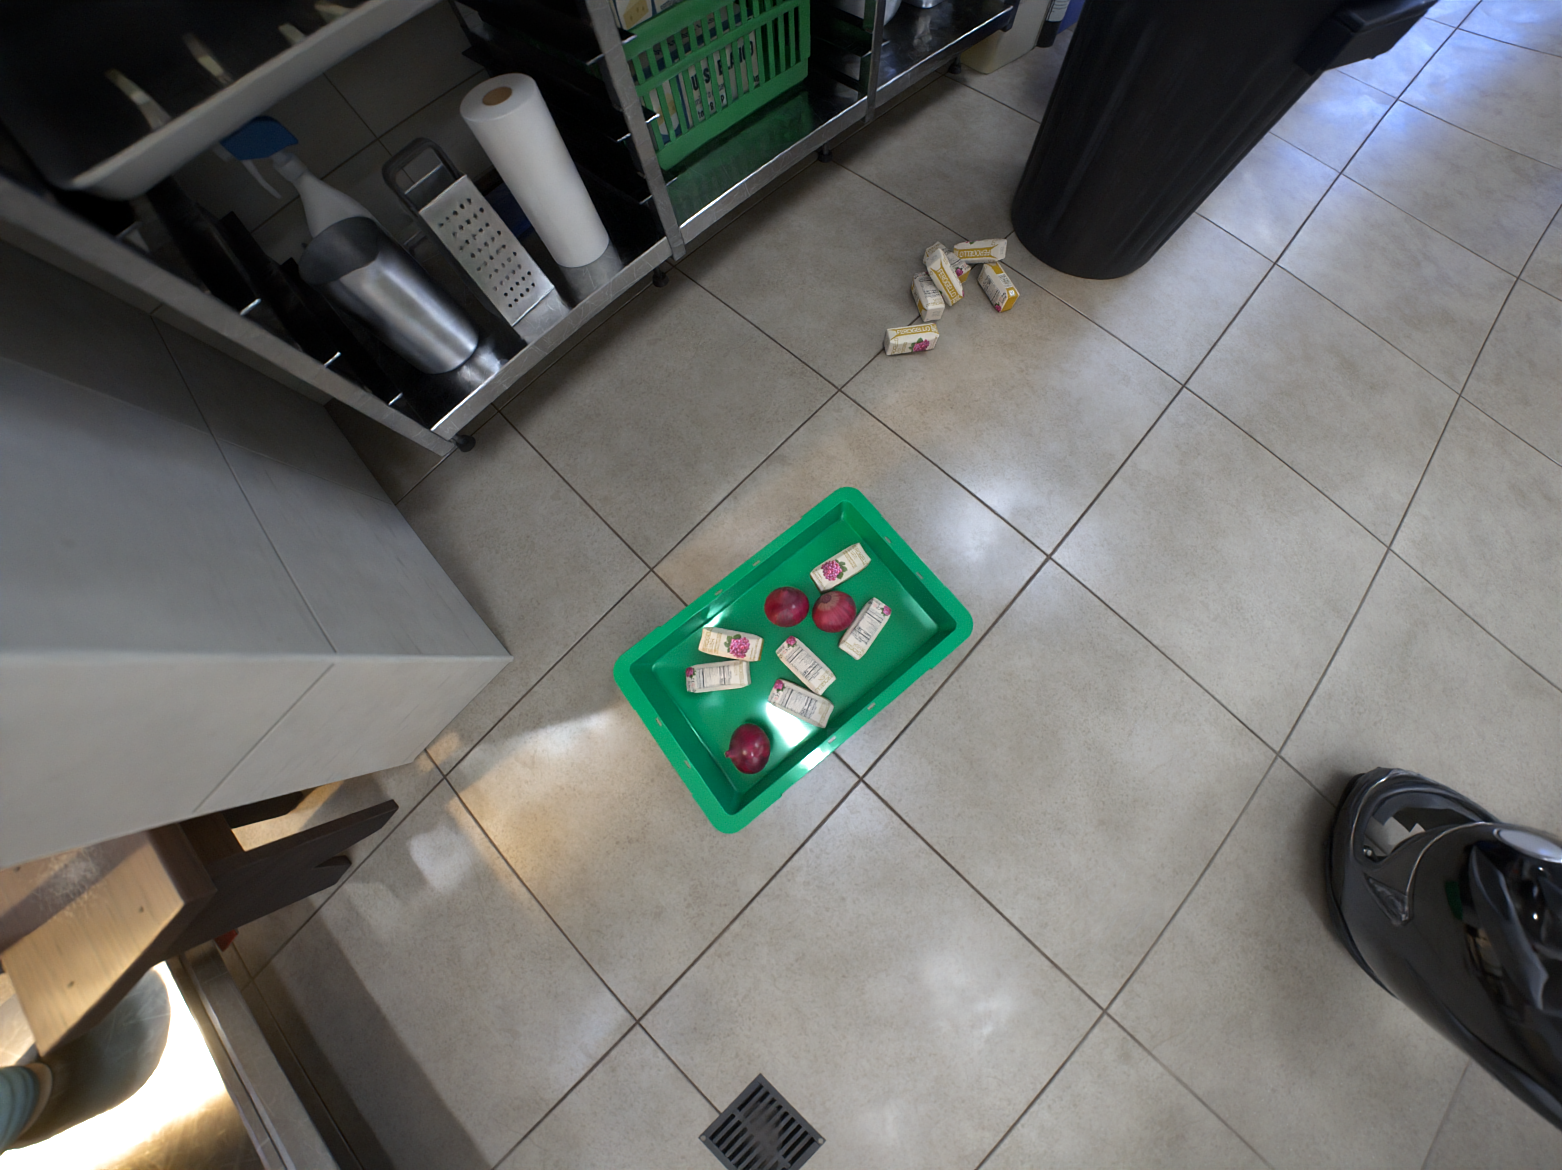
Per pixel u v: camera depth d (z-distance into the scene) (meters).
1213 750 0.615
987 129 0.947
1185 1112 0.504
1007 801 0.613
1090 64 0.552
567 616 0.702
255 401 0.626
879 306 0.825
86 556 0.276
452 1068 0.549
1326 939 0.545
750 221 0.893
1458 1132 0.482
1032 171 0.749
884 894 0.590
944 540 0.709
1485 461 0.709
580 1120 0.531
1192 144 0.551
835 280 0.845
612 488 0.753
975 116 0.960
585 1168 0.515
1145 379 0.769
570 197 0.570
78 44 0.346
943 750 0.633
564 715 0.665
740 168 0.705
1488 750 0.591
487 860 0.617
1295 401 0.750
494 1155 0.520
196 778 0.358
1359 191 0.884
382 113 0.599
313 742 0.455
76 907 0.362
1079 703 0.641
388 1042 0.558
